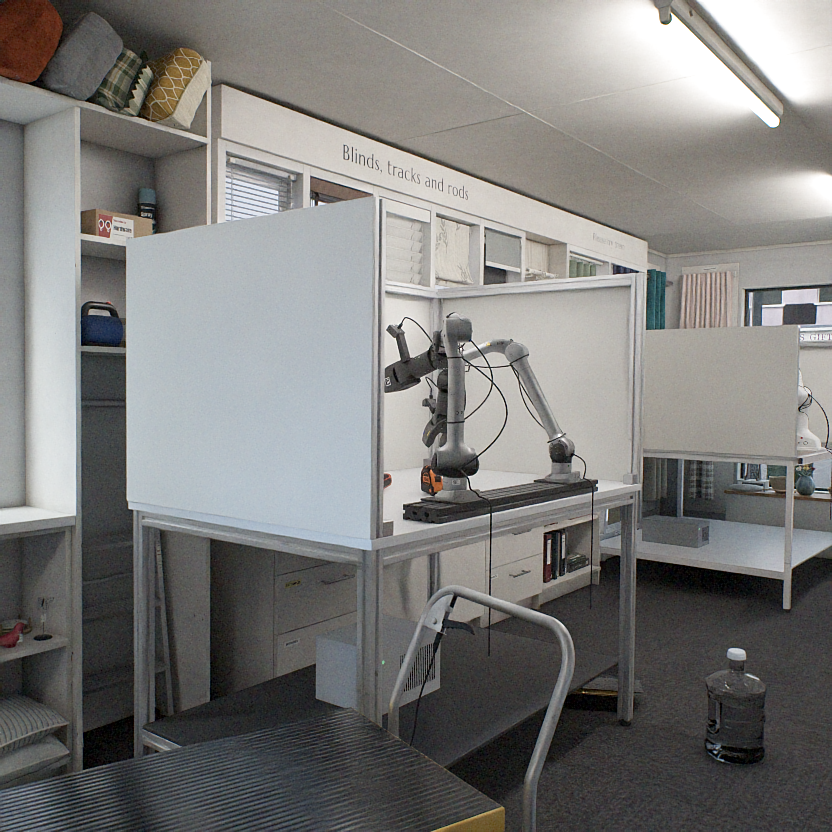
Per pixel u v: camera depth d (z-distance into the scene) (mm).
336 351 1927
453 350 2211
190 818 1177
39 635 2611
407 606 3700
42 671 2698
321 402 1960
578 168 4409
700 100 3352
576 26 2679
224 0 2524
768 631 4315
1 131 2679
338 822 1172
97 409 2979
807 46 2814
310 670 2964
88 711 2988
